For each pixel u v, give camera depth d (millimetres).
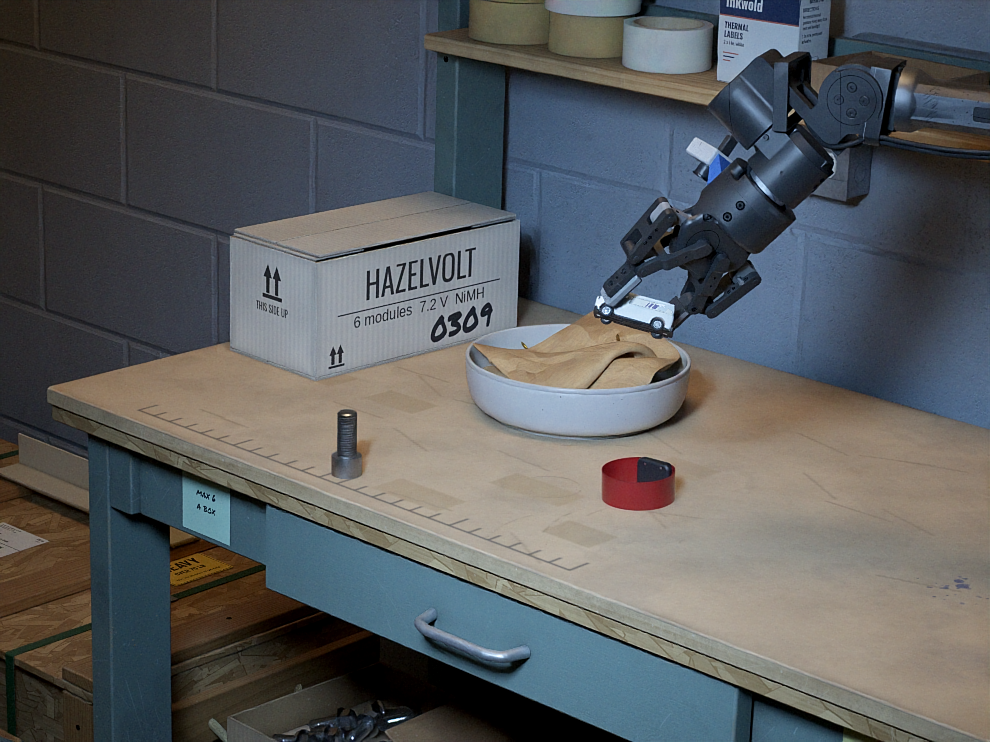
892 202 2727
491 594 2294
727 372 2821
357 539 2412
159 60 3545
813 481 2480
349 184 3322
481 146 3035
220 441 2541
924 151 2084
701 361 2859
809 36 2617
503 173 3124
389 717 2918
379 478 2450
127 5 3571
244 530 2571
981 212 2650
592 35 2785
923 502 2432
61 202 3772
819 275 2814
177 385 2714
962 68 2557
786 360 2872
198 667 3105
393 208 2917
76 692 3007
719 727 2131
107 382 2716
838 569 2256
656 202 2158
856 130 2101
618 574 2229
